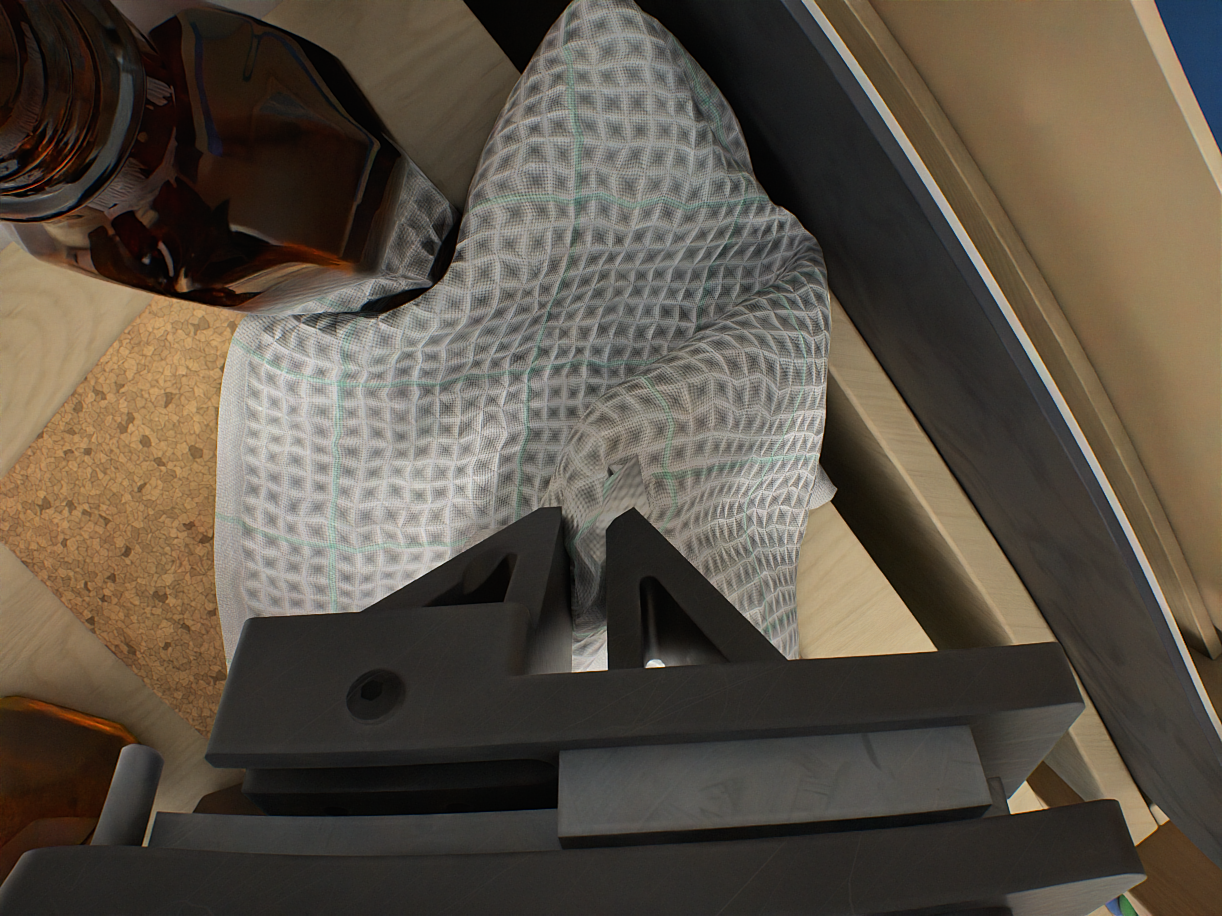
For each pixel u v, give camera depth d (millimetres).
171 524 215
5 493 207
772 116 181
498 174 169
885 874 63
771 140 195
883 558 411
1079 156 202
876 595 247
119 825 73
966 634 350
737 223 198
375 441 190
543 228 170
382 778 82
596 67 167
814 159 175
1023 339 150
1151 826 310
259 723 76
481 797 83
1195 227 168
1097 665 246
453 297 166
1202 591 328
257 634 83
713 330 173
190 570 219
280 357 177
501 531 120
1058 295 289
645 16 168
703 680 77
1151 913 340
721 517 181
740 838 72
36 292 199
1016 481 200
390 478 195
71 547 213
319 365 174
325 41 194
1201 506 273
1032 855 63
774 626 198
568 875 65
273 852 75
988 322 146
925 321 181
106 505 212
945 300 160
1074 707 73
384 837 76
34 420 207
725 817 70
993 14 190
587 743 74
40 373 204
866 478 312
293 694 78
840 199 178
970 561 270
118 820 73
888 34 266
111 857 66
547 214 169
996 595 274
